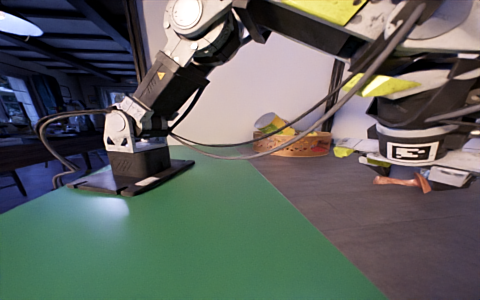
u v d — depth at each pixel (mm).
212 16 150
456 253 119
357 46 158
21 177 1904
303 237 137
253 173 304
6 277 102
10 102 3213
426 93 122
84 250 123
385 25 116
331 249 124
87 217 166
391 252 120
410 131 149
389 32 115
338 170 319
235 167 343
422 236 137
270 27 187
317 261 114
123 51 3042
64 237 137
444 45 109
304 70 640
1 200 1351
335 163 371
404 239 133
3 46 2828
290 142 157
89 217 166
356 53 158
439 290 93
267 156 445
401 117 146
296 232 143
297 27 161
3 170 680
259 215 169
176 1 155
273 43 591
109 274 104
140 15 508
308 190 227
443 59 120
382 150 193
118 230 146
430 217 164
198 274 104
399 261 112
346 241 131
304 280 100
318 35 156
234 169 329
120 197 209
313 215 167
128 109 224
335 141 696
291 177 280
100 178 259
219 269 108
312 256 118
